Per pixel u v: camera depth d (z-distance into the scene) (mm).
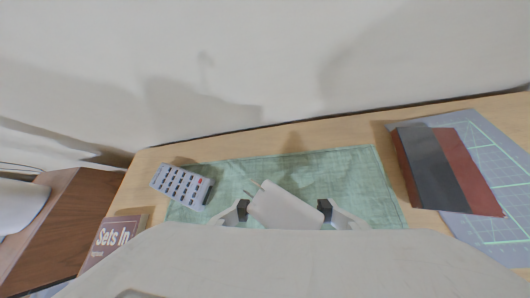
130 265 50
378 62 129
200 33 105
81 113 195
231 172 201
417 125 154
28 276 204
